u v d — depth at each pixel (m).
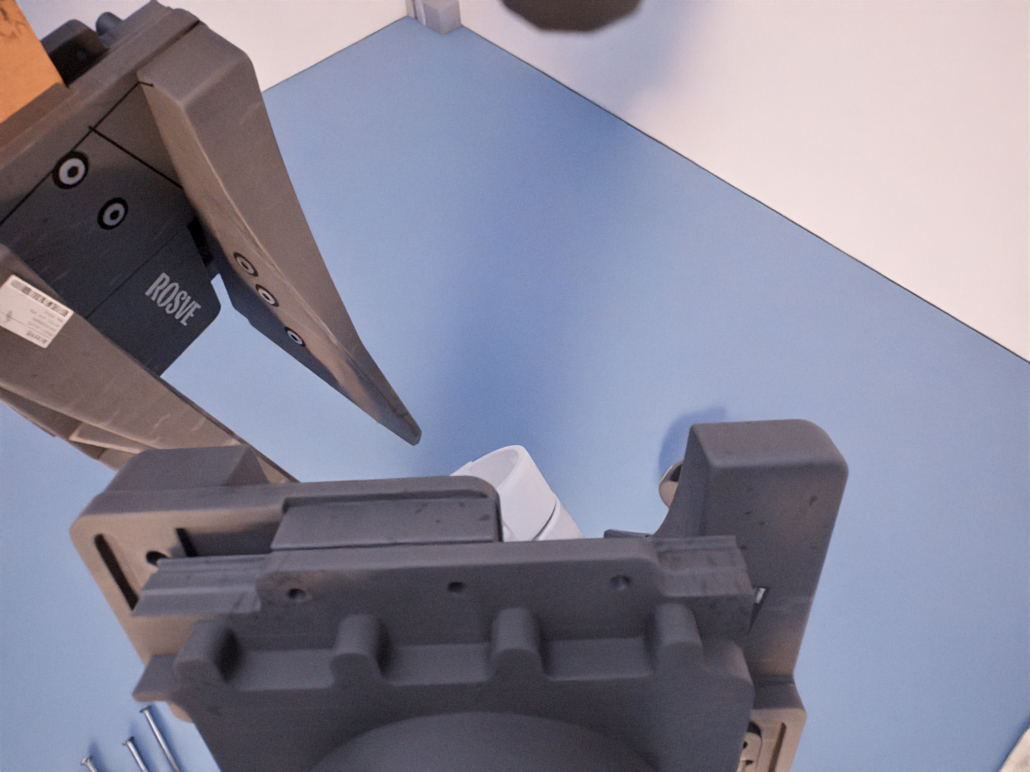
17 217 0.127
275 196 0.162
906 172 0.591
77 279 0.151
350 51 0.924
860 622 0.503
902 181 0.599
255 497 0.092
